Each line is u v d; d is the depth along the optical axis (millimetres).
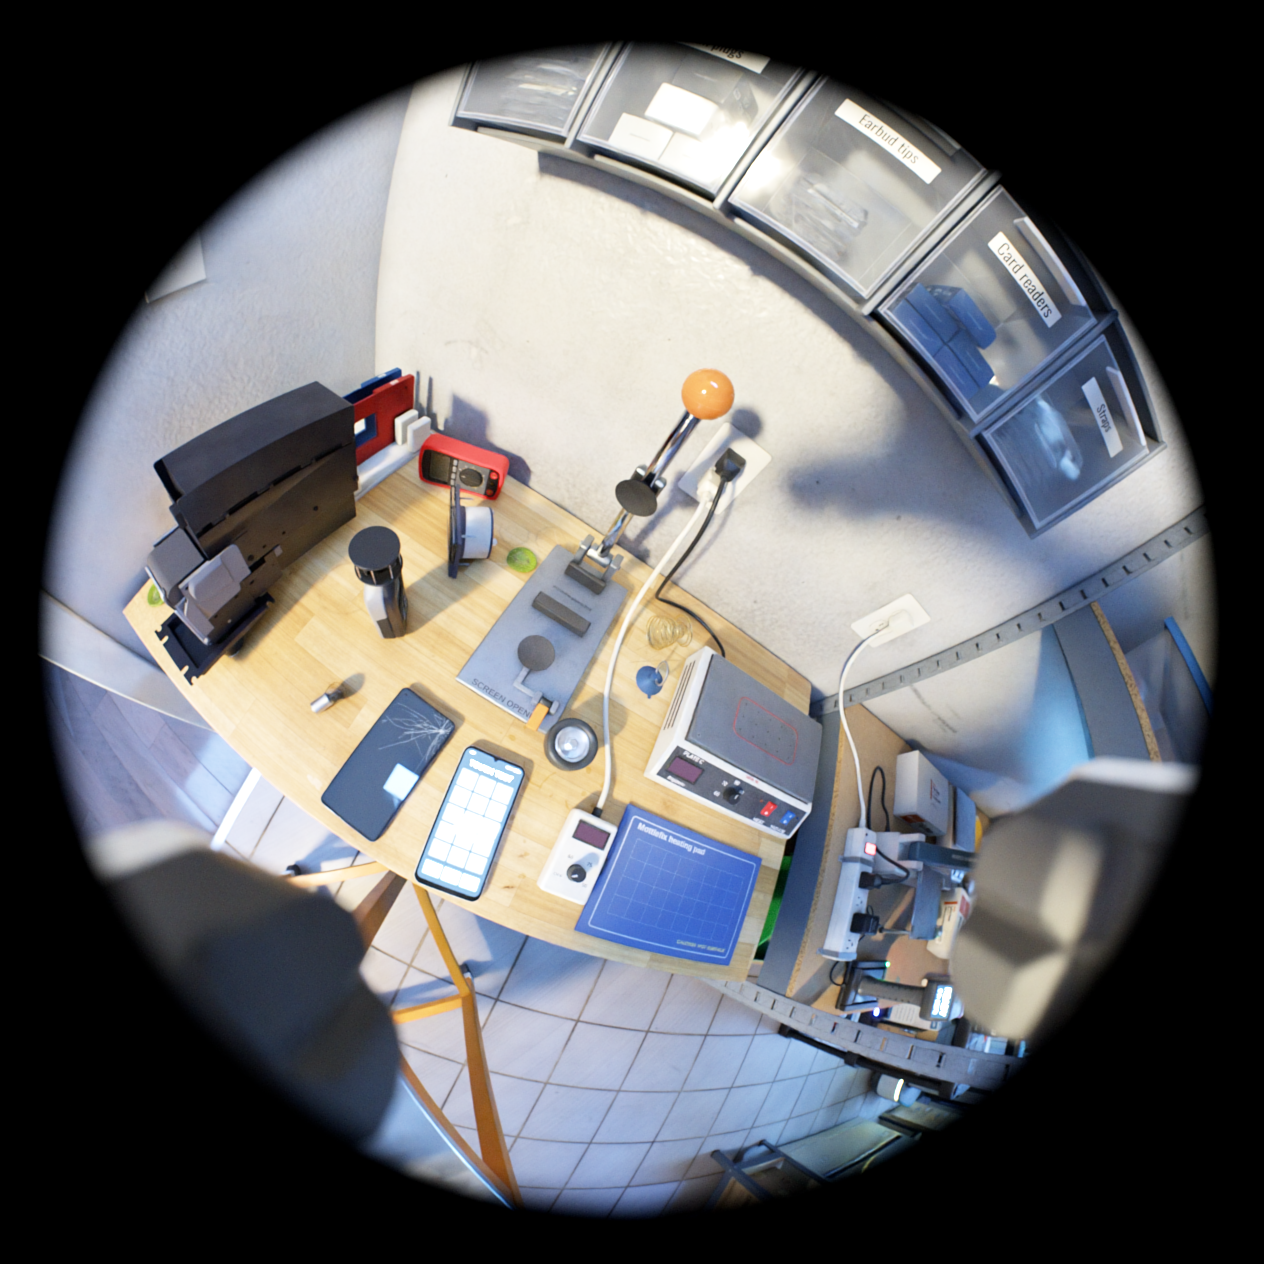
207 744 667
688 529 407
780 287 242
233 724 249
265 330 225
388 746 324
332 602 357
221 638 260
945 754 684
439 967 747
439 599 425
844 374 284
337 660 338
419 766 331
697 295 277
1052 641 355
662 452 290
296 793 262
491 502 520
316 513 304
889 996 306
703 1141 610
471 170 189
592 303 314
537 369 401
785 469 396
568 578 503
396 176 186
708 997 1010
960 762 683
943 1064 122
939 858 413
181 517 152
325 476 285
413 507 457
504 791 360
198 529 167
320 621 342
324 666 328
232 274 133
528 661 412
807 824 548
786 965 385
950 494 317
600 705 465
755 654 635
